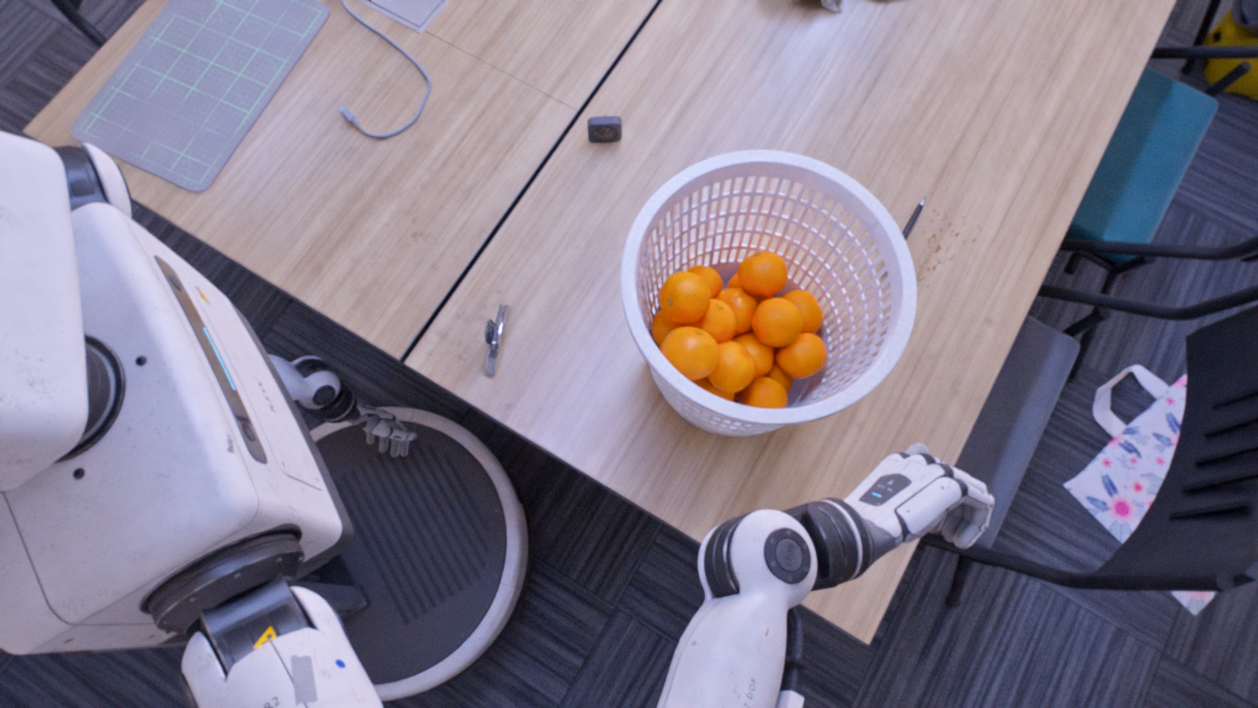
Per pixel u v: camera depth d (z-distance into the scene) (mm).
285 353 1866
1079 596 1696
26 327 411
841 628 978
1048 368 1363
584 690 1642
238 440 588
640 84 1219
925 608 1689
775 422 781
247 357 728
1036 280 1119
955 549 1213
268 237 1142
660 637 1673
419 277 1122
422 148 1186
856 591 992
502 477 1516
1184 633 1673
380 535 1483
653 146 1186
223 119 1199
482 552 1473
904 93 1213
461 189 1165
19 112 2069
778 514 554
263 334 1881
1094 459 1784
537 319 1103
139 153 1182
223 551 575
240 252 1135
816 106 1206
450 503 1499
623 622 1682
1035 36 1244
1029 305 1107
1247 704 1631
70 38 2139
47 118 1203
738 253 1041
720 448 1047
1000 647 1665
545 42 1243
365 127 1197
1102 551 1724
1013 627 1677
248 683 536
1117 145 1496
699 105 1207
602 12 1260
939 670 1652
